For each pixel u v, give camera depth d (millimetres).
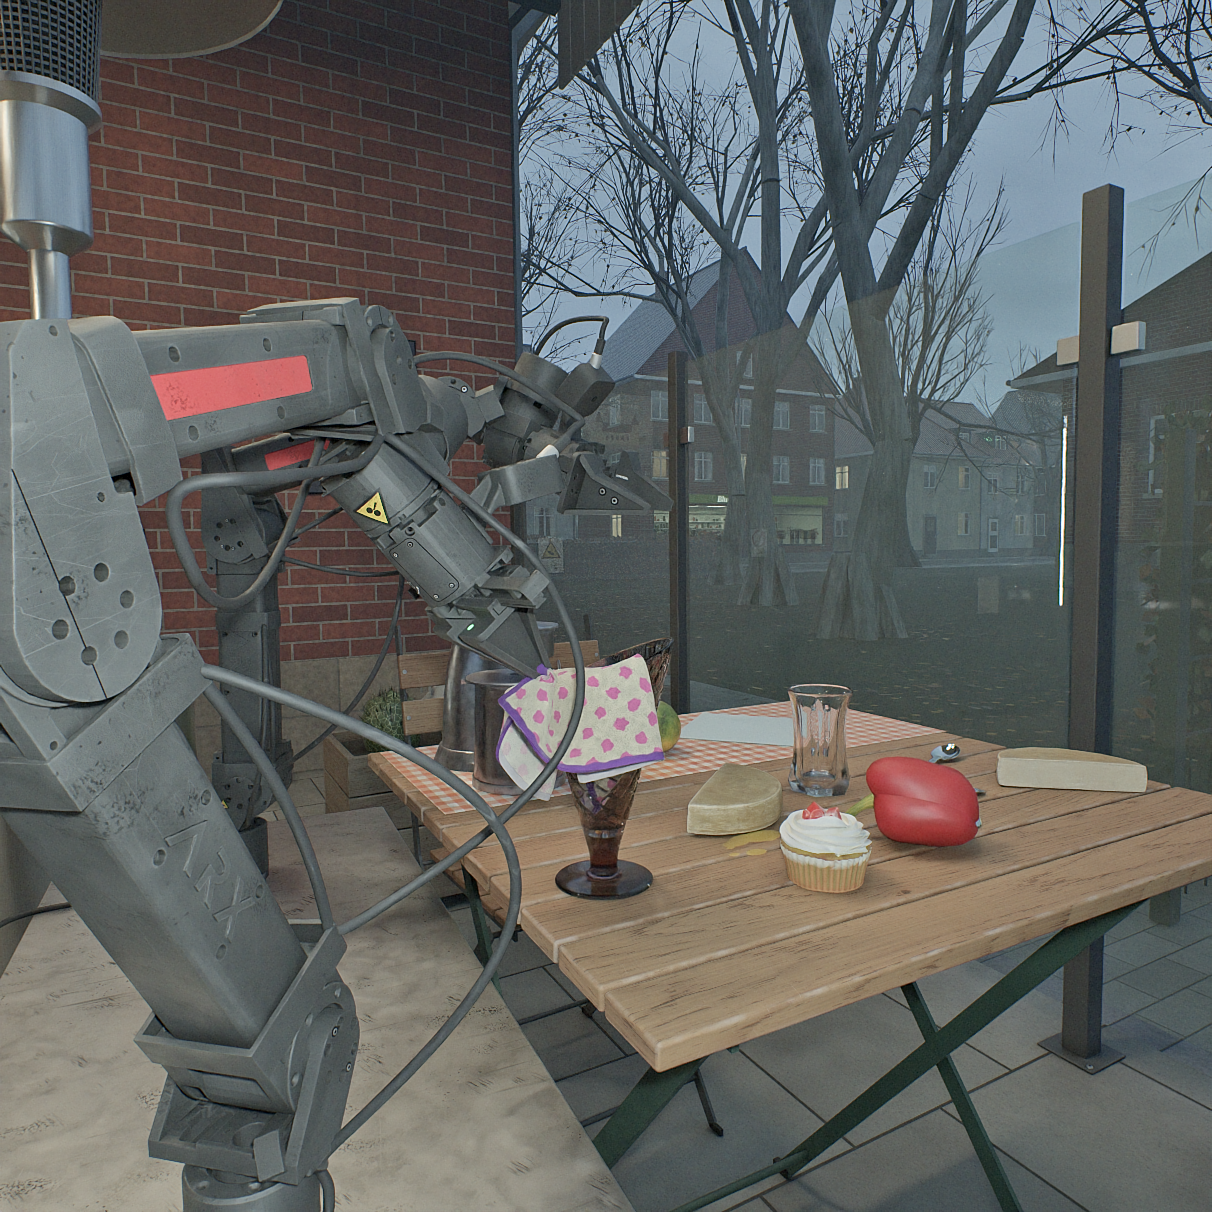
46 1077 557
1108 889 604
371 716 2304
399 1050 582
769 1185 1284
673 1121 1430
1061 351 1572
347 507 506
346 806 2165
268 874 899
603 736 556
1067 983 1603
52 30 1352
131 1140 496
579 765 549
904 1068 1072
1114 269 1489
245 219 3503
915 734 1095
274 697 332
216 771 855
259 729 860
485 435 859
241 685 327
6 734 269
